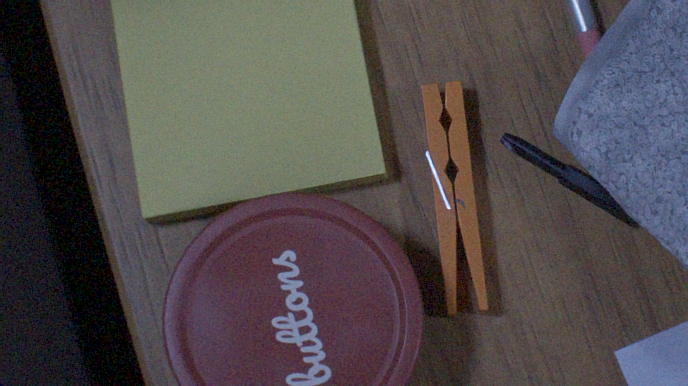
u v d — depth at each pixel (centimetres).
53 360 81.6
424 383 52.4
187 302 50.3
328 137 53.4
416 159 54.2
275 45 54.2
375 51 55.1
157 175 53.2
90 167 54.3
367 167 53.1
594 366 52.5
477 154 54.2
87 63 55.2
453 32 55.2
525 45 55.1
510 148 53.9
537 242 53.5
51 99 131.5
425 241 53.5
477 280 52.2
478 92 54.7
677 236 51.4
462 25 55.3
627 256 53.3
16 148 89.7
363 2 55.5
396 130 54.4
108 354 126.5
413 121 54.5
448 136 54.4
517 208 53.7
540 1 55.4
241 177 53.1
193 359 49.9
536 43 55.1
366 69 54.1
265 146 53.3
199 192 53.0
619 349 52.6
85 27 55.5
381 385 49.5
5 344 73.4
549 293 53.1
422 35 55.2
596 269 53.2
